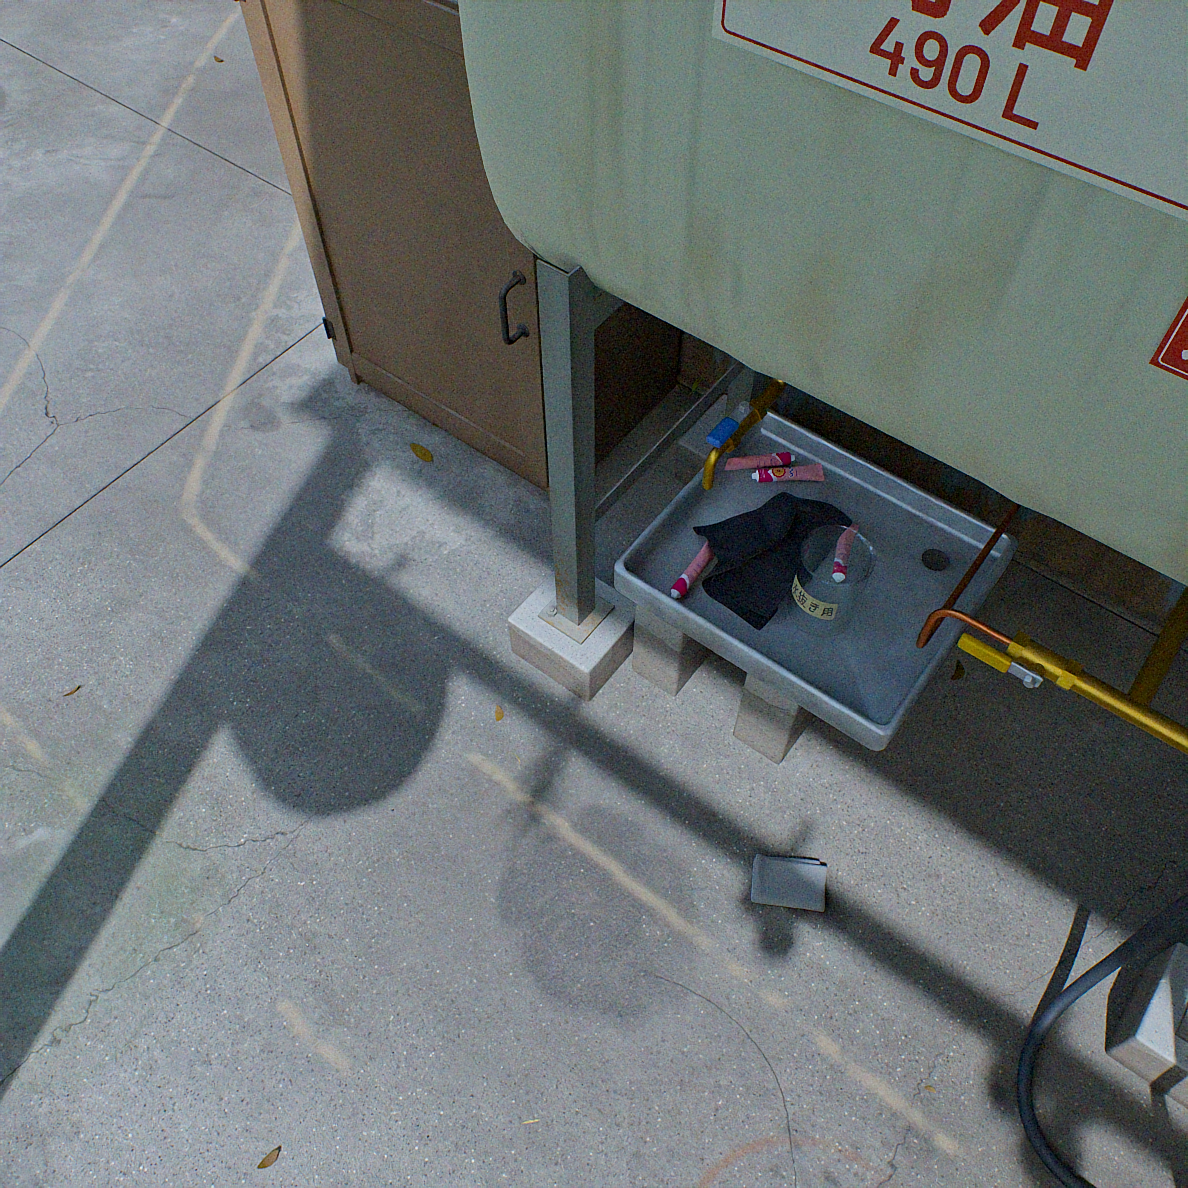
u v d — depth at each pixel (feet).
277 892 4.610
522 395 5.157
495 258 4.594
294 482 5.909
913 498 4.706
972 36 1.993
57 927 4.526
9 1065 4.219
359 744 5.007
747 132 2.459
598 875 4.650
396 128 4.415
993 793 4.864
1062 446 2.552
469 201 4.441
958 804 4.834
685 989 4.380
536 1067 4.213
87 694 5.159
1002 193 2.180
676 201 2.764
